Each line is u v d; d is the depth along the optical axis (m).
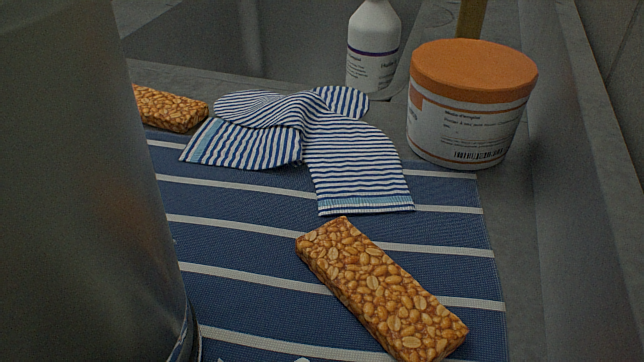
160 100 0.476
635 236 0.216
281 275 0.323
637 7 0.311
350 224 0.342
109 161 0.157
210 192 0.389
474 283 0.320
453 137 0.397
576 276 0.256
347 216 0.370
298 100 0.461
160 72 0.556
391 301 0.290
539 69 0.474
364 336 0.288
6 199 0.130
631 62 0.303
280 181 0.402
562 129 0.342
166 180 0.400
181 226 0.358
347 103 0.502
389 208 0.374
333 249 0.323
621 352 0.188
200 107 0.468
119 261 0.173
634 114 0.283
